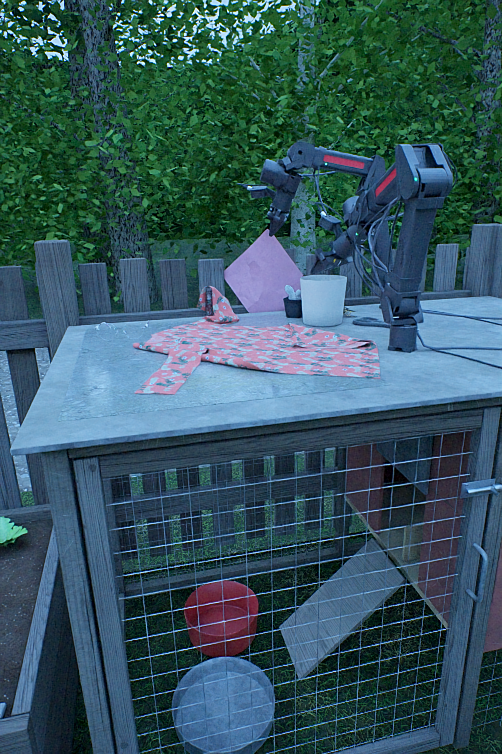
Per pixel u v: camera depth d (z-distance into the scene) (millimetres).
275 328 1410
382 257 1564
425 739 1248
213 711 1393
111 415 841
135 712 1432
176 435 785
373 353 1147
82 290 1588
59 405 894
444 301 1750
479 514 1056
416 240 1065
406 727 1370
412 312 1159
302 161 1450
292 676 1529
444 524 1253
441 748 1315
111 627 931
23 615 1242
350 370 1030
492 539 1083
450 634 1168
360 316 1549
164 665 1578
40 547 1491
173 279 1643
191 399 902
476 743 1324
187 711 1395
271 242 1618
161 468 856
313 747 1326
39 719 1018
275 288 1658
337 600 1541
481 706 1421
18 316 1568
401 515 1739
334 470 1978
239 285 1679
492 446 1008
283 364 1082
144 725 1395
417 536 1493
